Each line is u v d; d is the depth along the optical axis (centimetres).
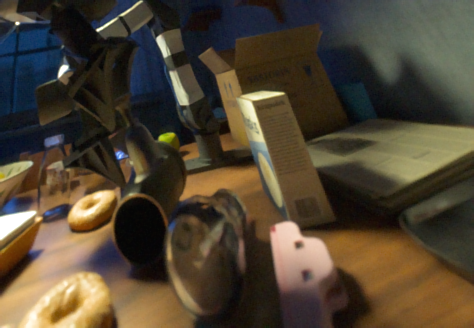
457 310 14.9
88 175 49.1
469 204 22.6
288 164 27.3
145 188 27.6
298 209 25.7
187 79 53.7
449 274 17.1
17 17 37.7
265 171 30.7
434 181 26.1
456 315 14.6
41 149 155.6
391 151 33.4
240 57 54.4
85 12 36.1
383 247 20.6
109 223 35.2
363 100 52.8
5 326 21.0
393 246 20.4
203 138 49.7
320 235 23.5
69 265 27.8
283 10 89.0
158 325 18.3
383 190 25.2
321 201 25.8
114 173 33.0
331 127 52.2
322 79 56.9
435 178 26.4
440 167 27.0
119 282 23.4
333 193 30.0
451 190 23.7
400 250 19.9
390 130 41.0
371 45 57.9
